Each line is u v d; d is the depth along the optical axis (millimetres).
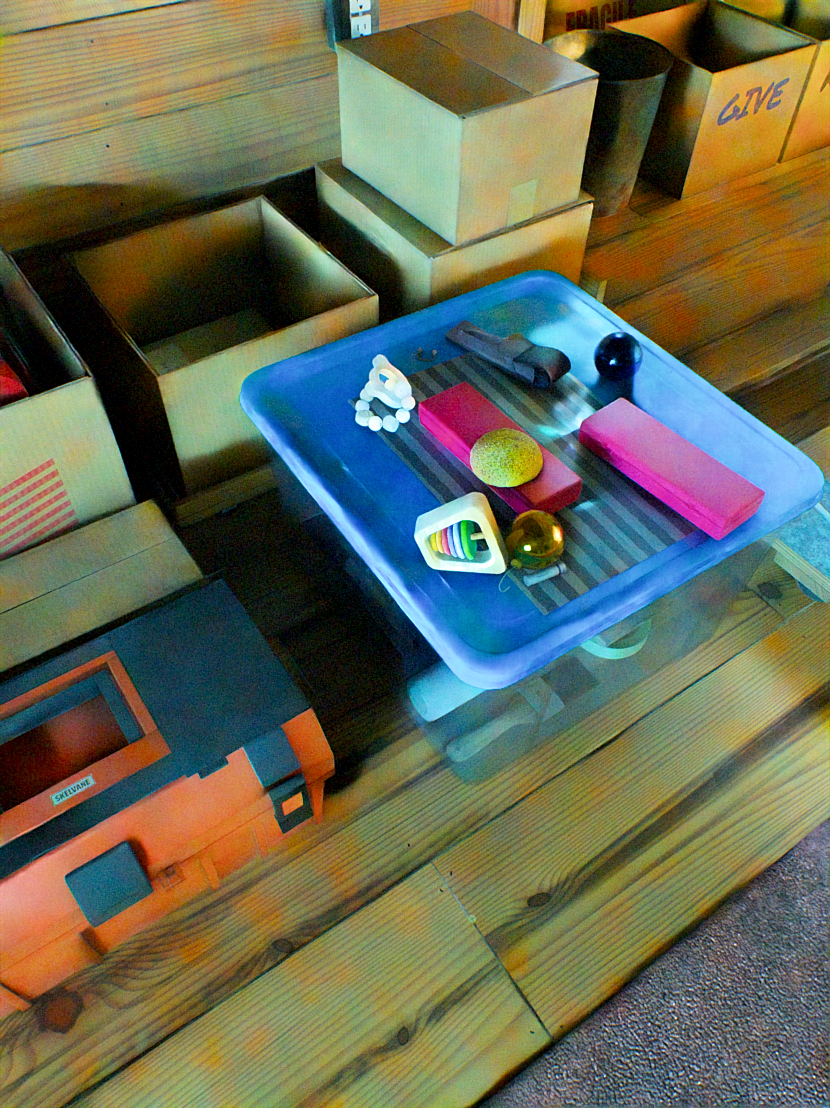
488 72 1150
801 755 1069
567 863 975
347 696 1110
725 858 983
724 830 1004
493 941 918
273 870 961
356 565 1193
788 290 1741
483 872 966
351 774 1038
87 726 872
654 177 1999
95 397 945
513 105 1098
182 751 830
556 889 956
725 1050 852
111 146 1273
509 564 859
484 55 1185
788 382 1549
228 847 893
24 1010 861
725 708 1110
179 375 1060
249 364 1114
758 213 1941
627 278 1755
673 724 1093
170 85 1264
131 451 1291
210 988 882
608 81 1660
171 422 1100
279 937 916
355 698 1106
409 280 1253
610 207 1892
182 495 1221
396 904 941
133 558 999
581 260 1365
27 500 982
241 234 1351
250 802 844
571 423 996
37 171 1237
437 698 1046
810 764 1062
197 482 1194
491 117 1088
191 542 1270
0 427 902
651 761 1059
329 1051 848
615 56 1857
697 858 982
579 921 934
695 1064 843
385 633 1090
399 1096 825
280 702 866
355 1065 841
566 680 1110
